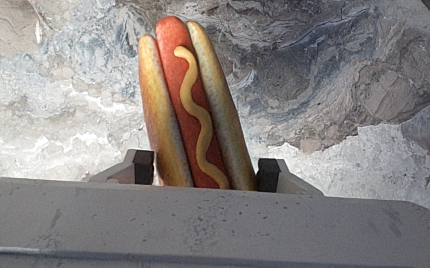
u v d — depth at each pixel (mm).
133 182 170
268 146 452
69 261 101
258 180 185
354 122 457
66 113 445
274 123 454
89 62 448
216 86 180
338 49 460
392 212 132
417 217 130
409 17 465
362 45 461
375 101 459
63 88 446
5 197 120
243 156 181
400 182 457
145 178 171
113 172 156
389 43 462
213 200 129
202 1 456
